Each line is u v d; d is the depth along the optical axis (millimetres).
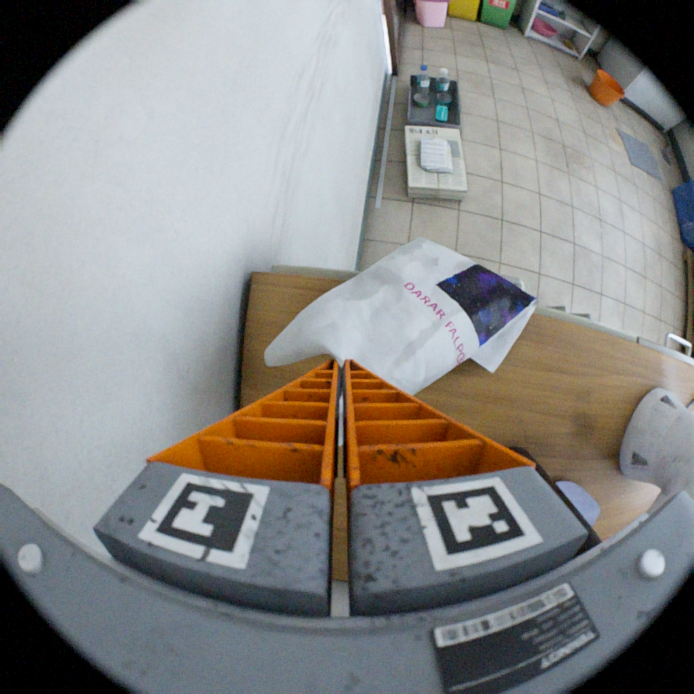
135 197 133
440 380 283
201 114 156
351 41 392
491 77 853
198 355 252
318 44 272
